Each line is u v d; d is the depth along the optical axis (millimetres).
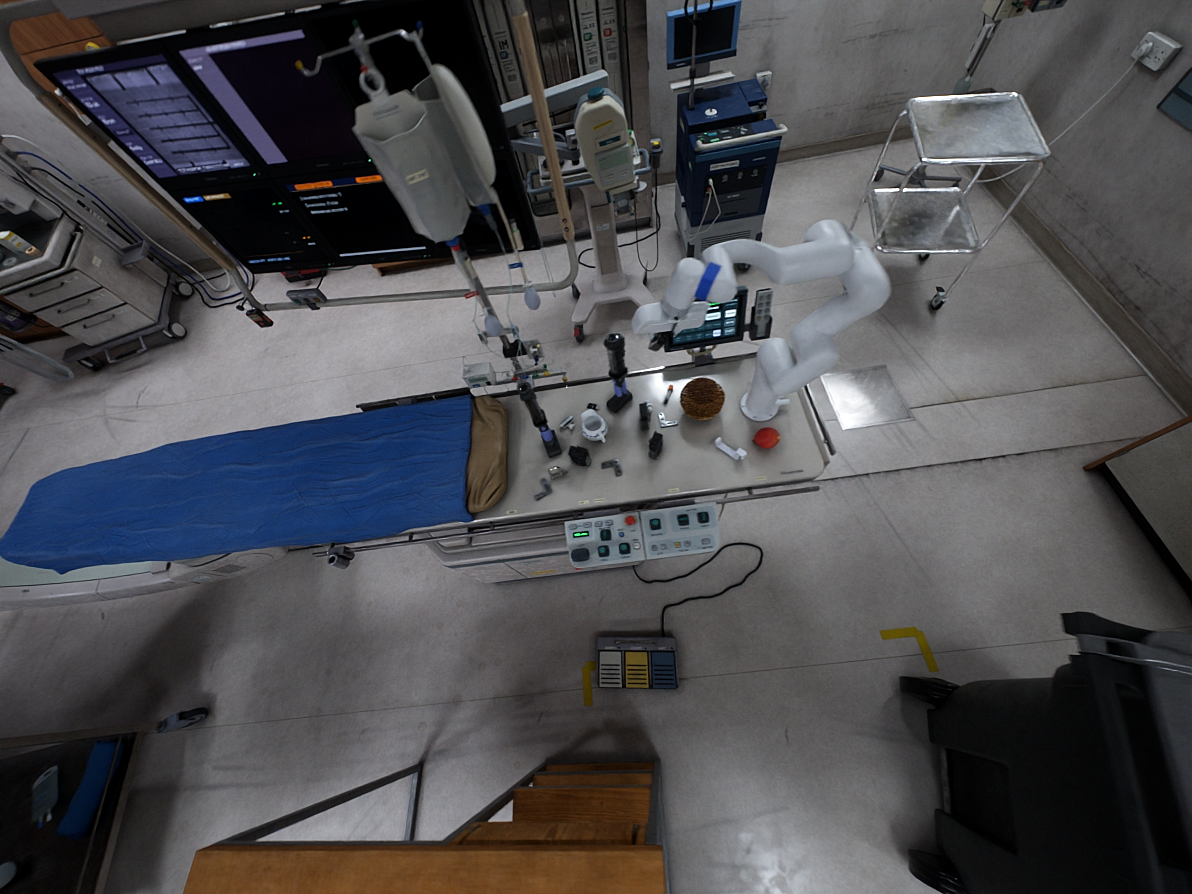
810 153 3334
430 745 1846
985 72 2835
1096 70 2227
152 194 1535
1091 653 850
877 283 980
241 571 2132
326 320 3236
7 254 2614
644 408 1453
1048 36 2428
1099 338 2315
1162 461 1708
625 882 841
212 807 1847
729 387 1552
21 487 2861
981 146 1831
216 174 1485
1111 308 2313
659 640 1870
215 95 1274
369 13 1094
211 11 1125
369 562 2277
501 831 987
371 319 3173
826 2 2567
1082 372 2238
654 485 1415
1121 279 2251
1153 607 1732
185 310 3532
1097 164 2283
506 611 2065
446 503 1395
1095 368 2239
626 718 1796
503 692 1904
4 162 2552
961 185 3000
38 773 1762
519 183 1463
